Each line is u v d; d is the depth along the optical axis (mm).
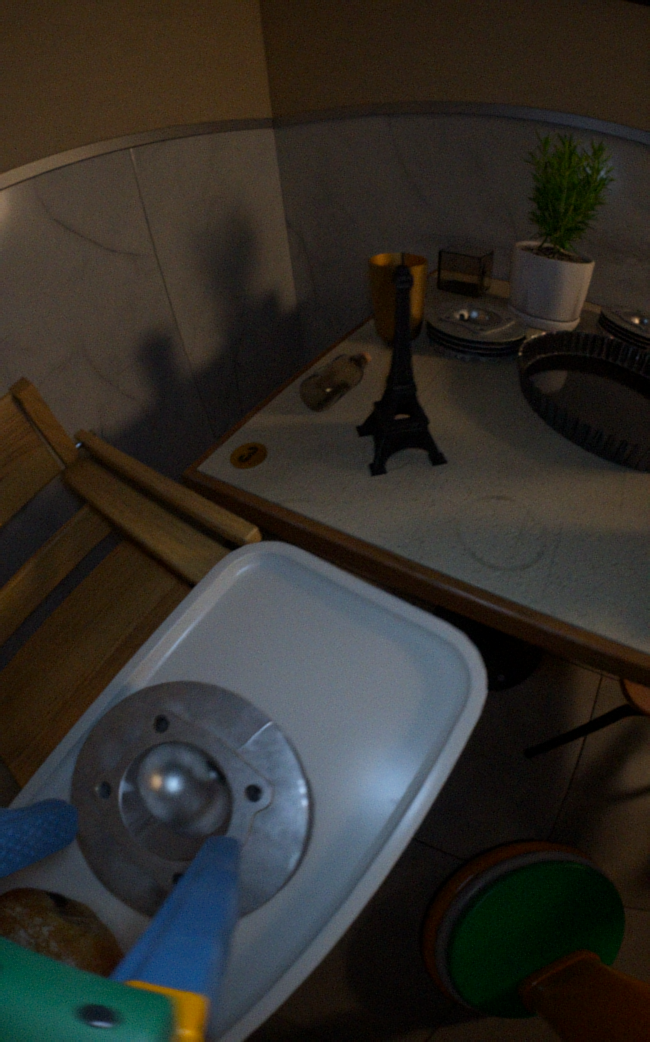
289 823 160
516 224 621
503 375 456
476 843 673
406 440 347
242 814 160
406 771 203
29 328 466
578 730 595
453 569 288
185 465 900
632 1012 141
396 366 306
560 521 308
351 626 267
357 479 353
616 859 579
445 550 299
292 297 1000
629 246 531
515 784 750
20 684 412
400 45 423
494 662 945
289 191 780
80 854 162
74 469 417
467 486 340
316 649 258
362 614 272
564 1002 236
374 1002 432
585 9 225
